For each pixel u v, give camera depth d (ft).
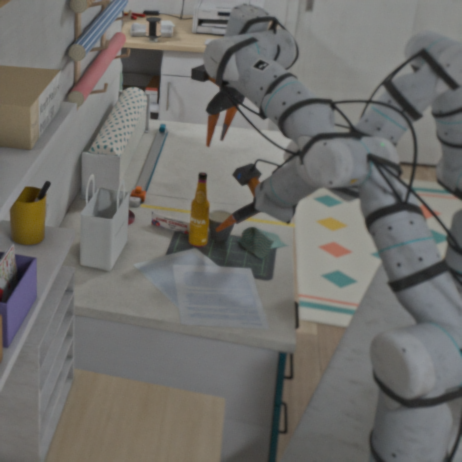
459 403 6.486
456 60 6.603
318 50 16.193
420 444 5.064
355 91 16.284
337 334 11.420
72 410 5.719
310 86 16.491
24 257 4.774
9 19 5.939
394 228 5.255
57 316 5.448
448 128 7.181
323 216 14.591
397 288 5.226
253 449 6.910
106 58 8.861
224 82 6.374
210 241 7.885
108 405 5.764
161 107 15.025
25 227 5.378
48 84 4.822
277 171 7.004
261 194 7.082
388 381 5.036
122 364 6.989
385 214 5.273
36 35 6.689
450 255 7.549
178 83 14.763
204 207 7.617
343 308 11.962
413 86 6.739
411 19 15.529
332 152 5.345
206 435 5.505
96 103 9.503
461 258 7.453
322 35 16.069
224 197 8.790
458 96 6.992
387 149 5.544
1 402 5.074
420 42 6.965
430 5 15.473
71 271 5.622
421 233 5.225
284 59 6.387
